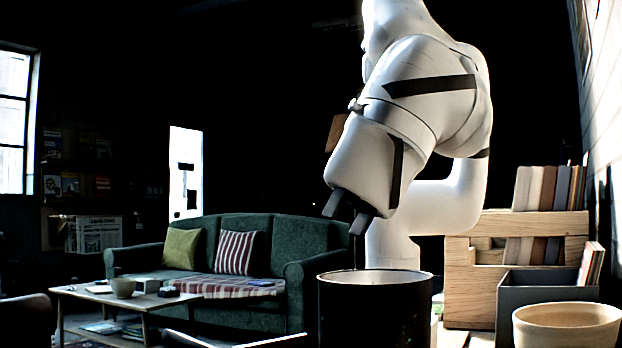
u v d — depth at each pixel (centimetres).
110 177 515.9
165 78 594.1
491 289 96.2
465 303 98.6
